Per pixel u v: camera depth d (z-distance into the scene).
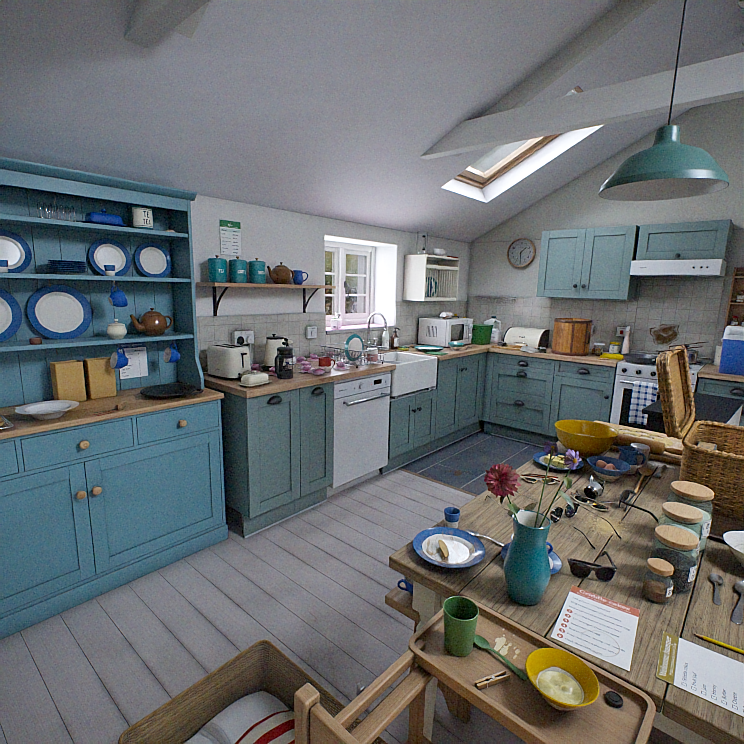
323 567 2.397
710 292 3.751
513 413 4.422
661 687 0.844
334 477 3.084
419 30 2.066
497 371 4.468
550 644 0.927
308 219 3.339
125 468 2.161
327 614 2.055
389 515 2.961
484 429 4.720
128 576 2.231
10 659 1.771
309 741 0.646
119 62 1.753
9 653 1.799
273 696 1.583
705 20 2.662
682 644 0.946
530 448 4.283
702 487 1.308
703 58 3.043
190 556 2.465
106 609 2.053
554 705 0.781
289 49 1.942
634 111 2.239
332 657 1.818
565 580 1.150
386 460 3.510
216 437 2.501
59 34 1.584
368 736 0.759
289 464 2.758
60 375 2.156
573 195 4.355
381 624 2.002
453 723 1.554
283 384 2.600
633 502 1.593
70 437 1.959
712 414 2.543
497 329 4.893
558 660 0.858
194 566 2.379
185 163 2.408
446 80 2.441
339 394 2.998
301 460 2.818
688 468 1.549
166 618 2.007
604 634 0.970
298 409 2.739
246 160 2.543
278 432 2.657
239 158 2.508
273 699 1.554
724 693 0.833
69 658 1.782
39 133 1.942
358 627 1.981
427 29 2.075
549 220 4.532
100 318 2.364
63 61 1.679
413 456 3.895
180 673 1.726
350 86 2.259
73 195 2.198
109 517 2.138
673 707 0.811
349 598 2.163
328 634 1.937
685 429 1.661
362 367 3.208
